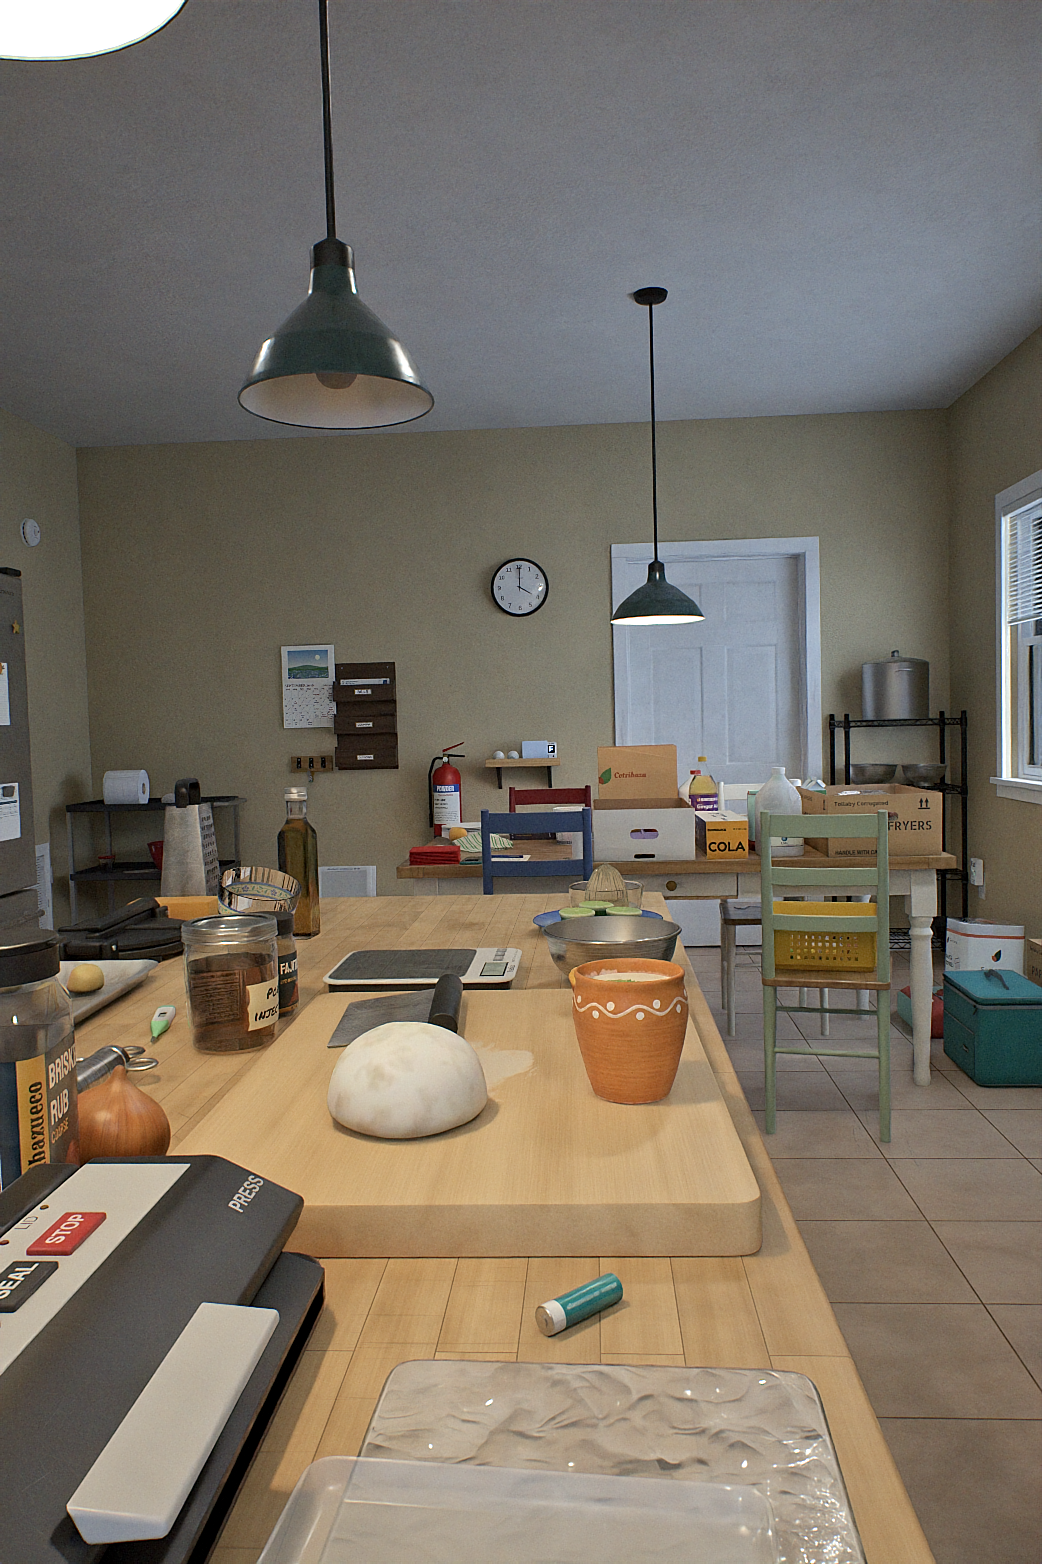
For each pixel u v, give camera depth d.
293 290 3.784
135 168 2.939
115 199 3.106
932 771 5.270
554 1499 0.426
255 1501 0.431
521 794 4.615
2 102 2.617
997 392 4.802
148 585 5.777
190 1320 0.434
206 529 5.741
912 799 3.497
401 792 5.748
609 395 5.105
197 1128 0.750
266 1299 0.517
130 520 5.765
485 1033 0.961
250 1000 1.021
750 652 5.718
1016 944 4.109
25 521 5.195
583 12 2.344
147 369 4.562
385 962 1.309
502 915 1.735
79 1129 0.716
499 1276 0.601
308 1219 0.625
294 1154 0.699
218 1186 0.546
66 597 5.621
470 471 5.636
